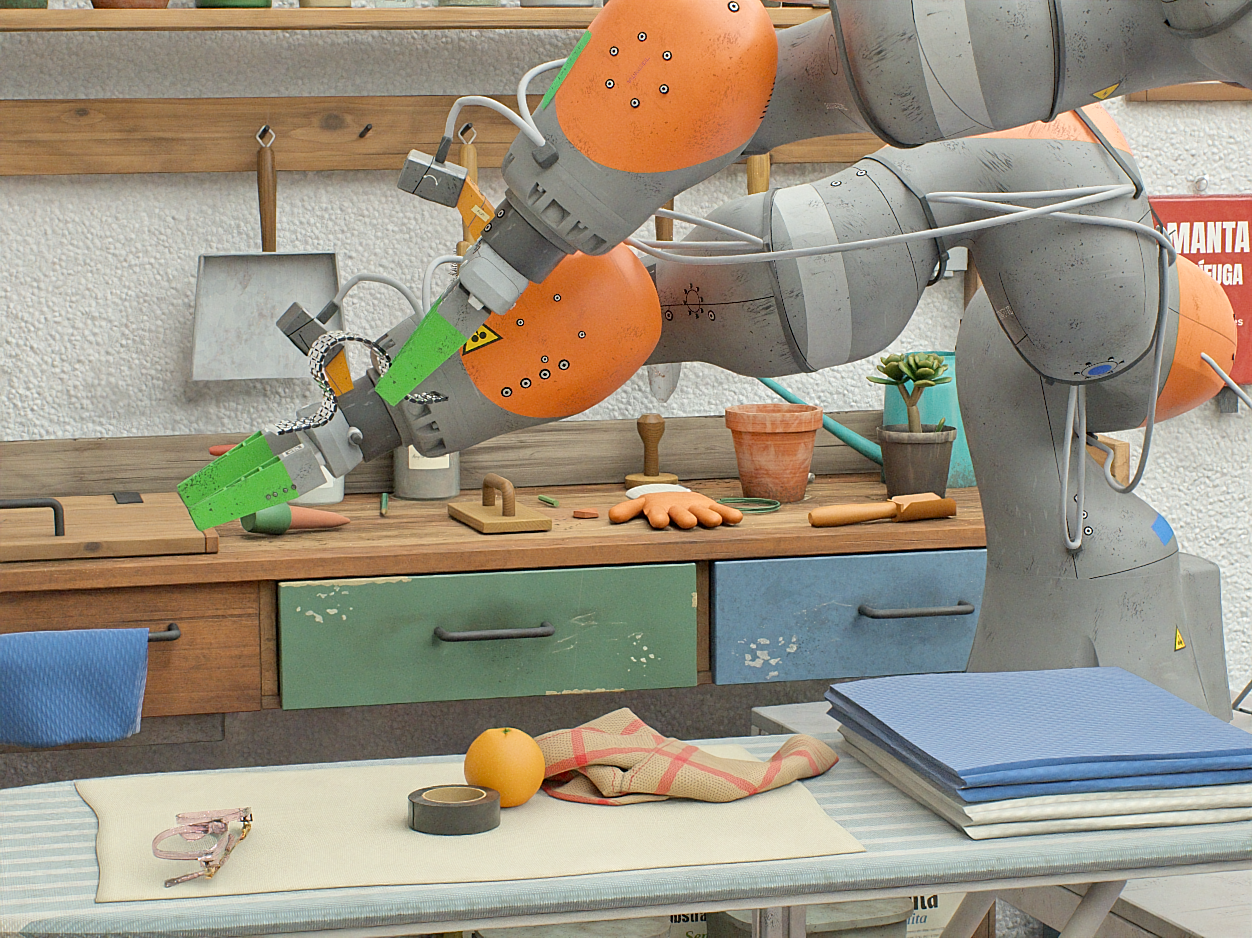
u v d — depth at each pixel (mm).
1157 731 1871
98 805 1875
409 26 3158
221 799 1891
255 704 2895
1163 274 2156
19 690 2772
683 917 3360
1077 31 1823
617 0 1886
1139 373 2411
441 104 3317
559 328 2033
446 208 3382
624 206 1904
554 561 2936
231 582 2874
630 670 2969
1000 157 2103
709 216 2115
